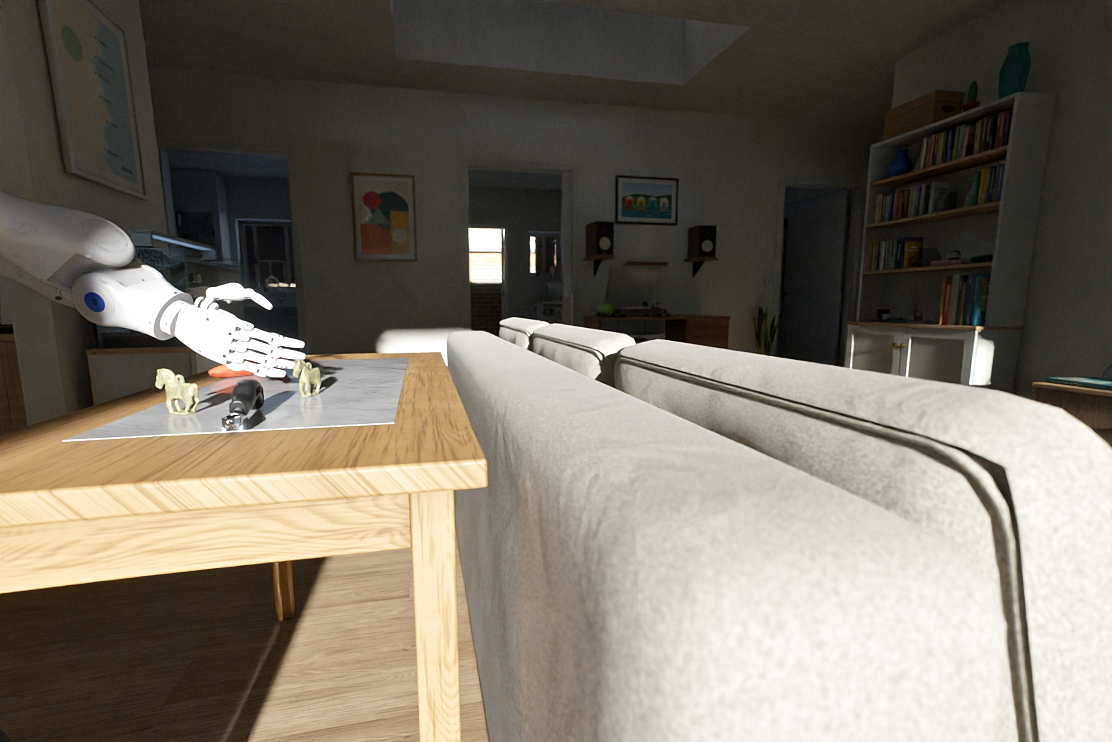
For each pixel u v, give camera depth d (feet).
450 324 14.652
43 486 1.356
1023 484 0.840
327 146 13.361
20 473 1.464
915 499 0.964
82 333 6.194
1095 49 8.761
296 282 13.606
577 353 3.077
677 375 1.915
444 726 1.759
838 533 0.768
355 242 13.714
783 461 1.284
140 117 7.683
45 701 3.950
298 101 13.080
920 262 11.187
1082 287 8.956
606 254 14.498
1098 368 8.794
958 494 0.913
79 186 6.257
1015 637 0.904
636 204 15.243
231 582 5.531
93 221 2.401
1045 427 0.890
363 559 6.013
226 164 20.856
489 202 25.313
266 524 1.582
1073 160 9.038
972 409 0.962
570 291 15.420
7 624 4.900
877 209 11.896
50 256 2.276
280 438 1.815
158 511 1.387
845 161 16.621
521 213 25.714
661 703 0.690
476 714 3.737
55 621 4.919
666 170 15.387
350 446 1.709
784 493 0.917
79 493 1.341
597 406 1.691
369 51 11.572
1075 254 9.034
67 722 3.748
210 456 1.604
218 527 1.554
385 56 11.807
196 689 4.014
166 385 2.202
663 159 15.322
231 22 10.416
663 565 0.741
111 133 6.795
